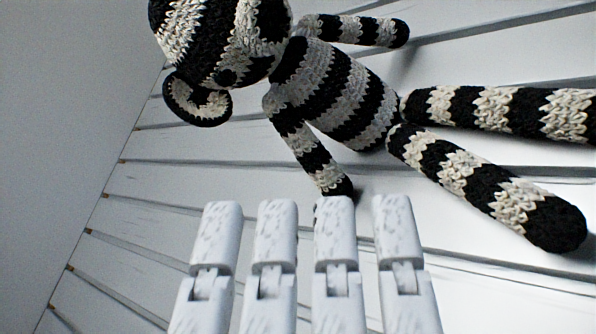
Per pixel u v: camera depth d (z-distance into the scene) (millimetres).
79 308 592
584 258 229
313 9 524
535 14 316
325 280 135
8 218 636
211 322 125
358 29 346
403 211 152
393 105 342
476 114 283
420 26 388
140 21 759
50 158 670
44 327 641
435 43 367
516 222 233
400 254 138
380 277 134
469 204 285
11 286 639
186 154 579
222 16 263
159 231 538
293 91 314
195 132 590
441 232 289
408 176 327
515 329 236
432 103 309
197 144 571
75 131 693
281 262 141
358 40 350
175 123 655
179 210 553
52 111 671
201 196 509
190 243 481
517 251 253
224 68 276
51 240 673
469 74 330
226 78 279
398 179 331
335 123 332
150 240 544
